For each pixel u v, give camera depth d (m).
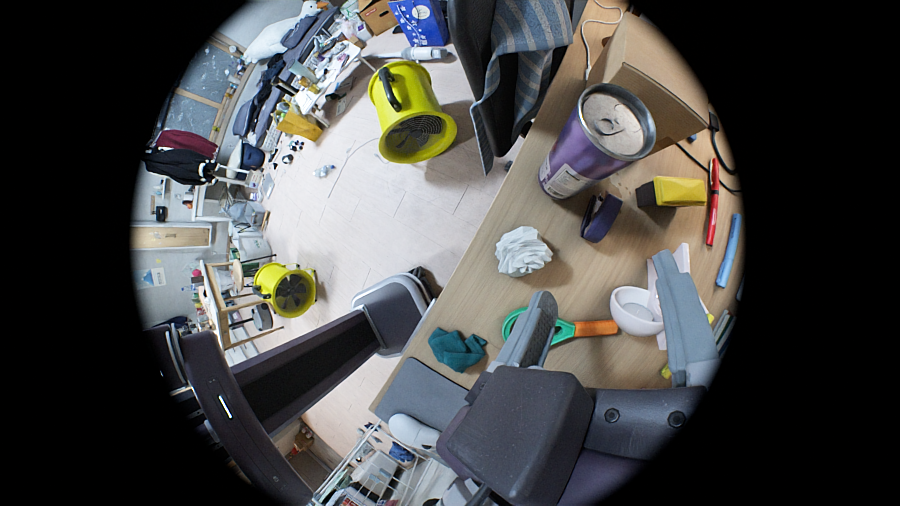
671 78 0.058
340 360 0.604
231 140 1.614
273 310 1.620
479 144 0.321
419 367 0.251
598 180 0.106
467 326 0.230
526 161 0.202
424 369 0.248
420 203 1.033
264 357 0.379
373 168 1.133
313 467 1.650
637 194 0.154
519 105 0.229
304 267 1.397
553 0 0.077
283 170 1.521
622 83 0.088
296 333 1.518
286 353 0.443
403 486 0.878
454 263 0.981
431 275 1.023
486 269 0.222
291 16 1.165
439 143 0.885
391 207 1.093
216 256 2.056
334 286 1.274
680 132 0.080
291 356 0.453
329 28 1.178
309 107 1.009
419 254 1.043
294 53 1.206
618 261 0.169
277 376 0.377
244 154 1.499
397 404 0.269
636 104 0.062
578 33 0.155
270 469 0.124
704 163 0.109
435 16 0.707
